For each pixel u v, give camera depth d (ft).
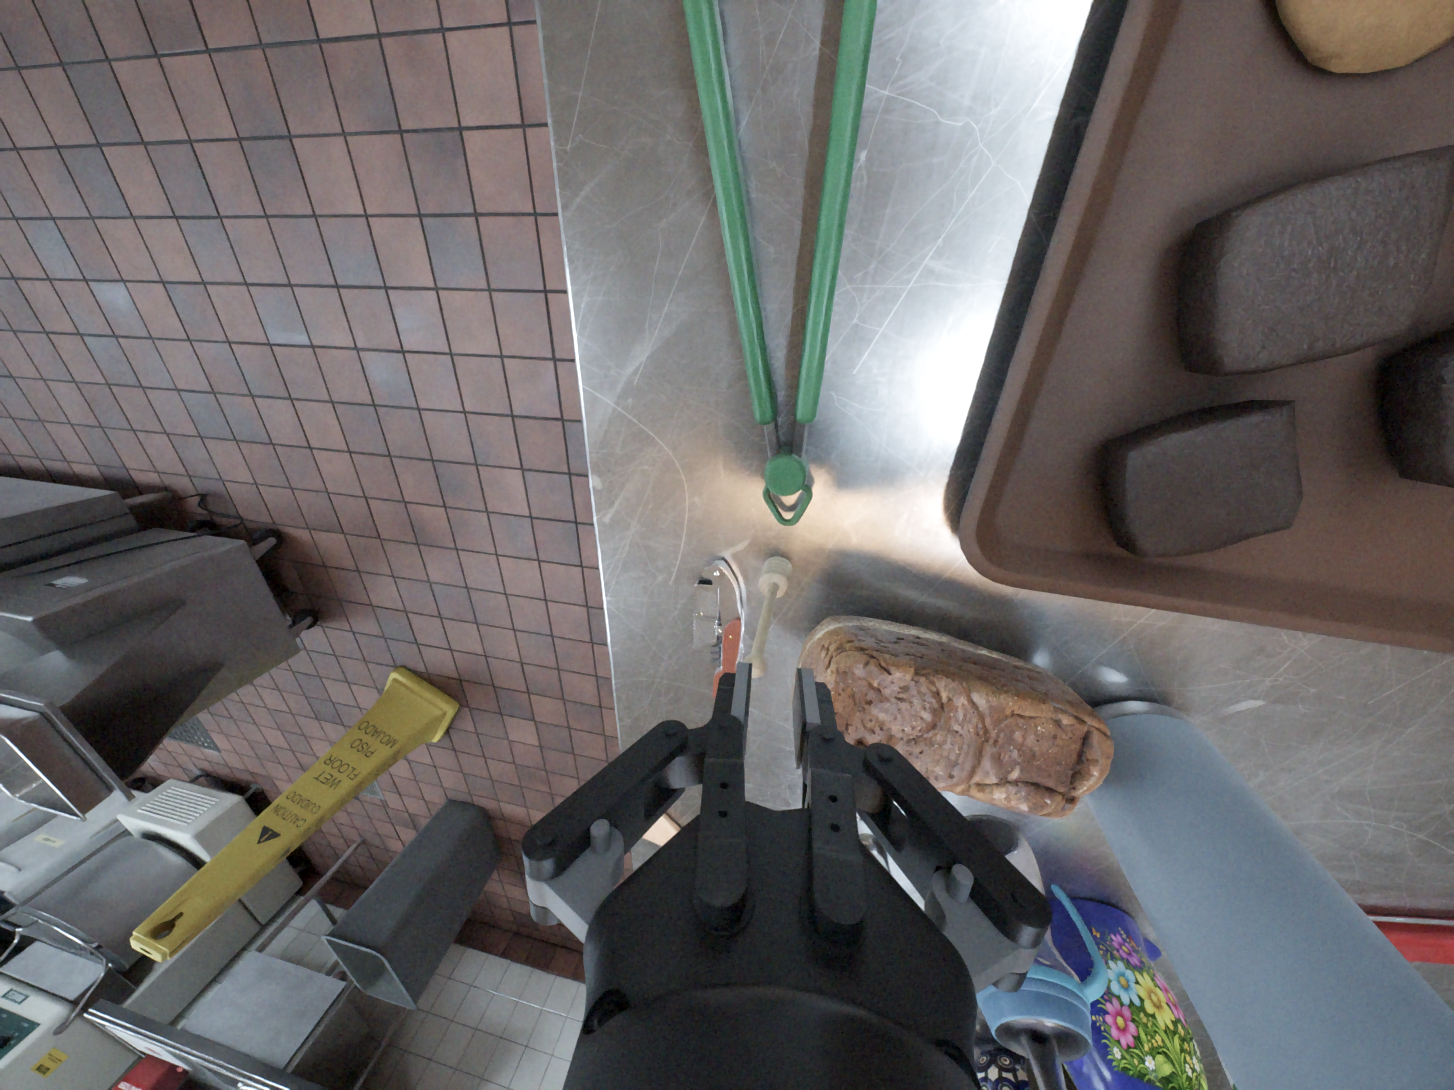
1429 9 0.512
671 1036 0.215
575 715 6.017
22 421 5.755
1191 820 0.765
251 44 3.391
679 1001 0.229
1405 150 0.582
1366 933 0.608
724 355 0.875
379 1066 7.785
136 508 5.476
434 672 6.244
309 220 3.874
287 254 4.049
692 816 1.546
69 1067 6.832
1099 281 0.701
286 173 3.744
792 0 0.647
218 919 8.498
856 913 0.313
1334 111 0.580
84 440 5.667
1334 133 0.588
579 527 4.681
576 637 5.383
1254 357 0.628
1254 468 0.685
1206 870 0.709
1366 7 0.519
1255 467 0.684
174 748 9.067
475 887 7.491
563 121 0.765
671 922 0.326
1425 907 1.092
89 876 7.380
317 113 3.501
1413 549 0.769
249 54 3.422
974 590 0.978
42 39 3.684
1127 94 0.578
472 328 3.992
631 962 0.302
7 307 4.989
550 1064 7.869
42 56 3.743
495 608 5.454
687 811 1.540
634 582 1.161
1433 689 0.872
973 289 0.749
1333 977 0.571
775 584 0.971
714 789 0.412
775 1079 0.194
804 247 0.772
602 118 0.753
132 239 4.306
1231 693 0.959
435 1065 7.816
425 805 7.942
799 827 0.403
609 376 0.940
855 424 0.880
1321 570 0.811
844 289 0.787
